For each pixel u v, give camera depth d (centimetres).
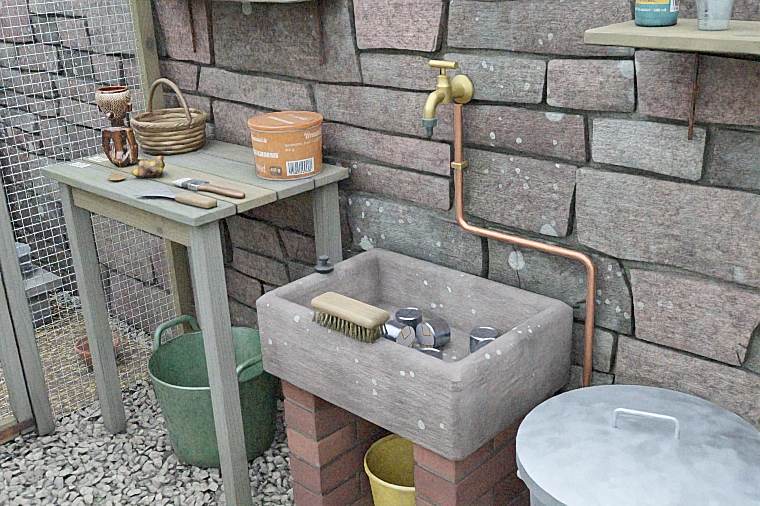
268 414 231.8
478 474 163.8
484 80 172.8
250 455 231.1
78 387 273.2
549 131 166.3
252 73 227.9
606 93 155.2
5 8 311.8
